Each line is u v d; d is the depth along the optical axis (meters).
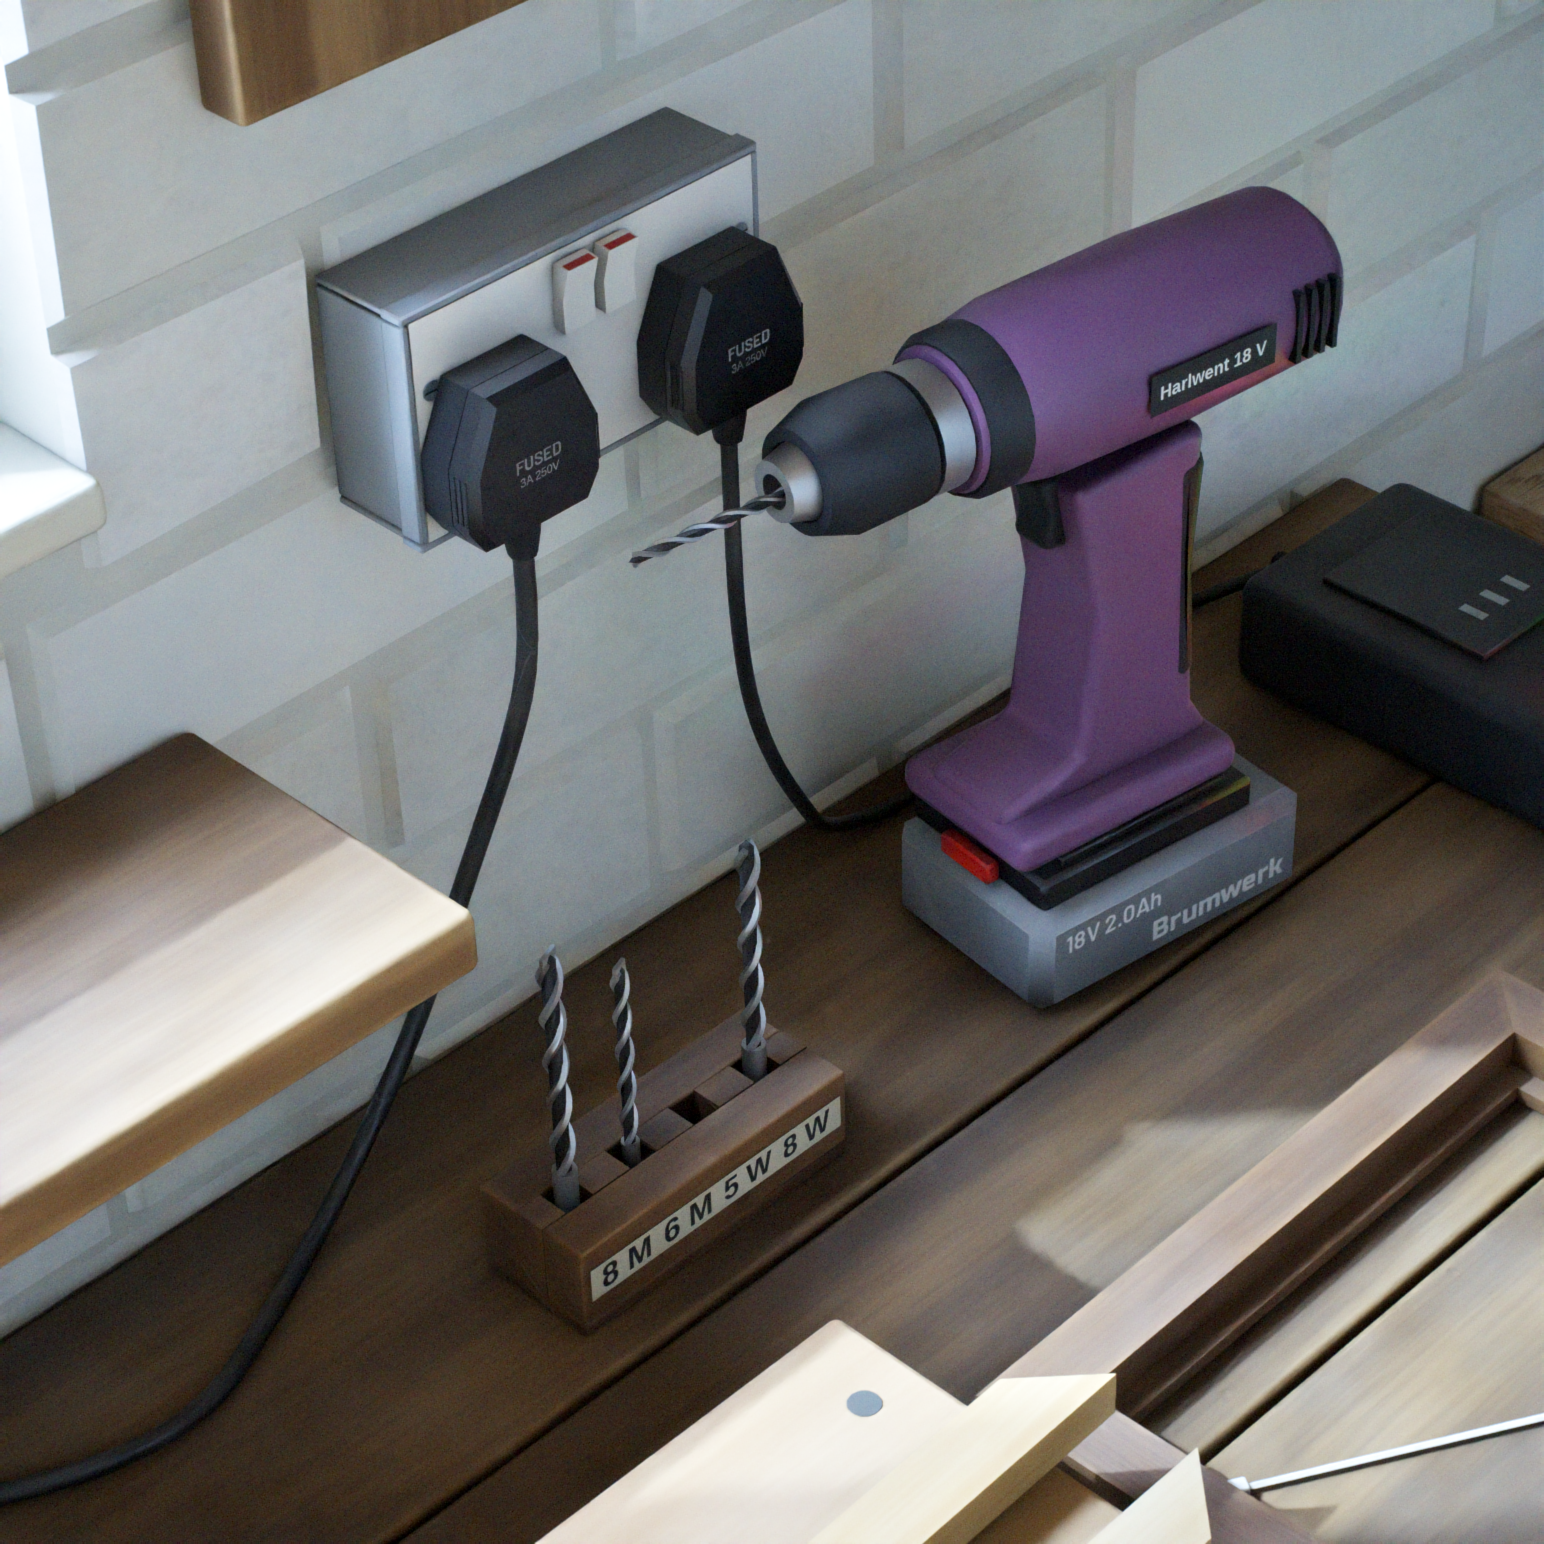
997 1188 1.170
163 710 1.078
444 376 1.046
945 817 1.237
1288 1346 1.115
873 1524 0.985
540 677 1.193
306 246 1.051
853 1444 1.034
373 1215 1.168
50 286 0.987
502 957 1.238
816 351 1.224
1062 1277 1.139
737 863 1.116
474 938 1.018
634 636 1.218
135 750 1.076
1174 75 1.304
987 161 1.249
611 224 1.072
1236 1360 1.111
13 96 0.956
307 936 1.007
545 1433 1.100
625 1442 1.091
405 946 1.002
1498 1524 1.059
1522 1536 1.055
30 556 1.000
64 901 1.021
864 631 1.308
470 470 1.043
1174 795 1.229
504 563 1.157
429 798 1.178
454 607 1.158
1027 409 1.105
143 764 1.068
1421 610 1.326
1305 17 1.347
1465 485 1.573
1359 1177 1.151
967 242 1.259
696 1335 1.124
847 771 1.345
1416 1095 1.170
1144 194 1.320
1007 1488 1.004
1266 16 1.329
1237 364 1.145
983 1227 1.157
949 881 1.240
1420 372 1.508
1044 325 1.111
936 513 1.309
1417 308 1.485
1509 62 1.459
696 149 1.102
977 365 1.101
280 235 1.042
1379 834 1.305
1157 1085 1.206
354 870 1.028
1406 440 1.523
